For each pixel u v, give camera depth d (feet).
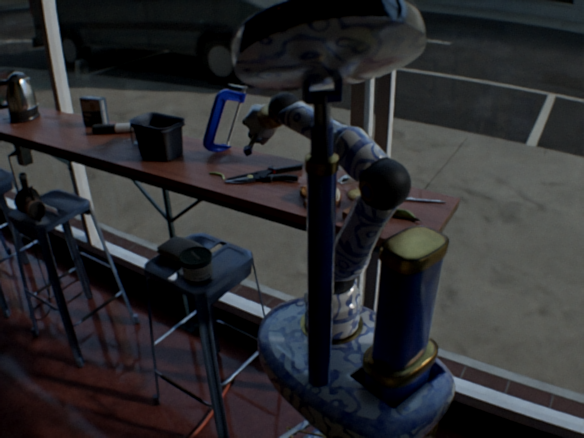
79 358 7.693
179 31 22.085
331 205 2.882
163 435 6.645
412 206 4.949
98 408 7.023
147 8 22.443
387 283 3.165
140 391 7.345
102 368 7.742
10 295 9.361
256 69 2.319
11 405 6.954
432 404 3.476
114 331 8.517
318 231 2.953
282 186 5.381
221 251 6.173
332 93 2.605
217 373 5.967
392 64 2.472
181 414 6.979
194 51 22.025
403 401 3.495
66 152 6.567
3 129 7.515
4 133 7.372
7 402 6.999
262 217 5.335
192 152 6.271
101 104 7.088
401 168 2.966
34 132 7.266
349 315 3.945
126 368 7.757
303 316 4.313
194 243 6.157
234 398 7.250
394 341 3.330
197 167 5.866
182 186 5.567
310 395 3.593
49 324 8.641
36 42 28.288
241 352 8.088
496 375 6.849
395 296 3.152
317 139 2.689
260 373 7.684
